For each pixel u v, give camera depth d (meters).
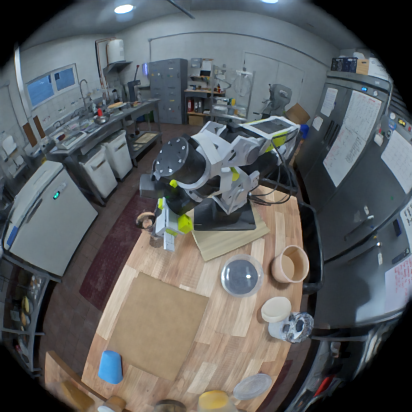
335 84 0.541
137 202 1.602
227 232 0.419
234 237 0.409
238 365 0.175
